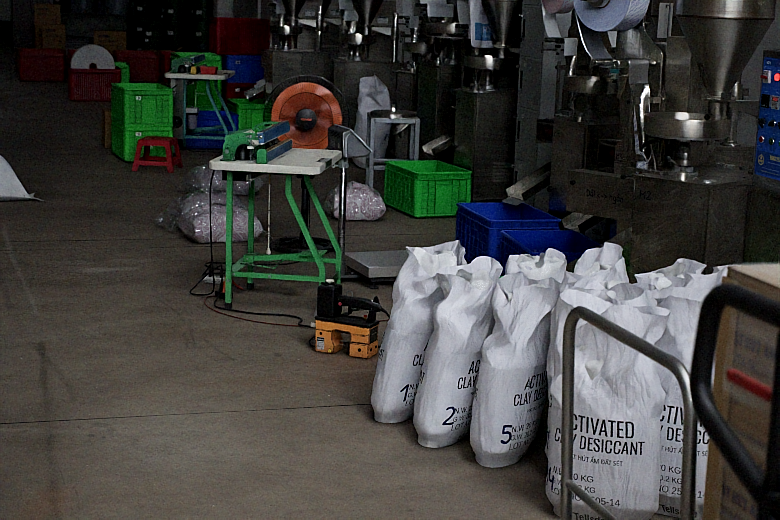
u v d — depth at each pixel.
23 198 9.617
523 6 9.431
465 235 8.013
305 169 6.428
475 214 7.818
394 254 7.572
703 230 5.409
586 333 4.065
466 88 9.837
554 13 8.232
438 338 4.738
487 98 9.564
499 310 4.532
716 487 2.269
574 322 2.851
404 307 4.950
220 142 12.771
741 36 5.360
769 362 2.118
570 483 2.922
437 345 4.741
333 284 5.962
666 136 5.499
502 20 9.527
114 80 16.981
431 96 10.522
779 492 1.605
